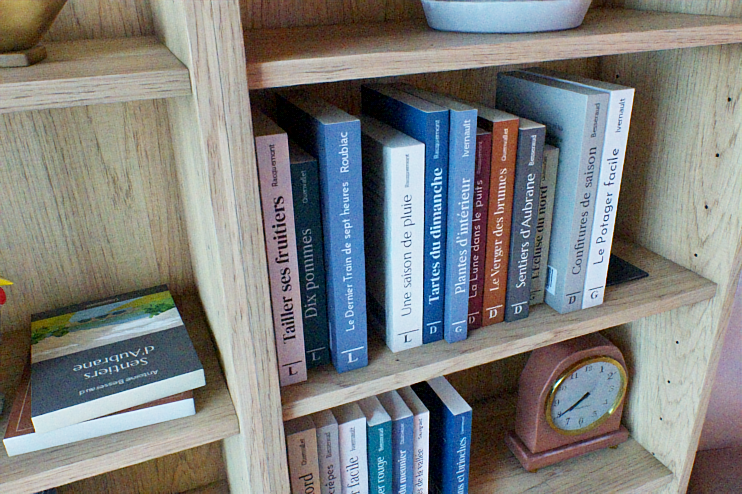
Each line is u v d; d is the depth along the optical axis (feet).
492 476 2.856
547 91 2.110
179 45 1.478
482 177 1.951
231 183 1.480
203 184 1.539
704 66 2.329
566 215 2.135
